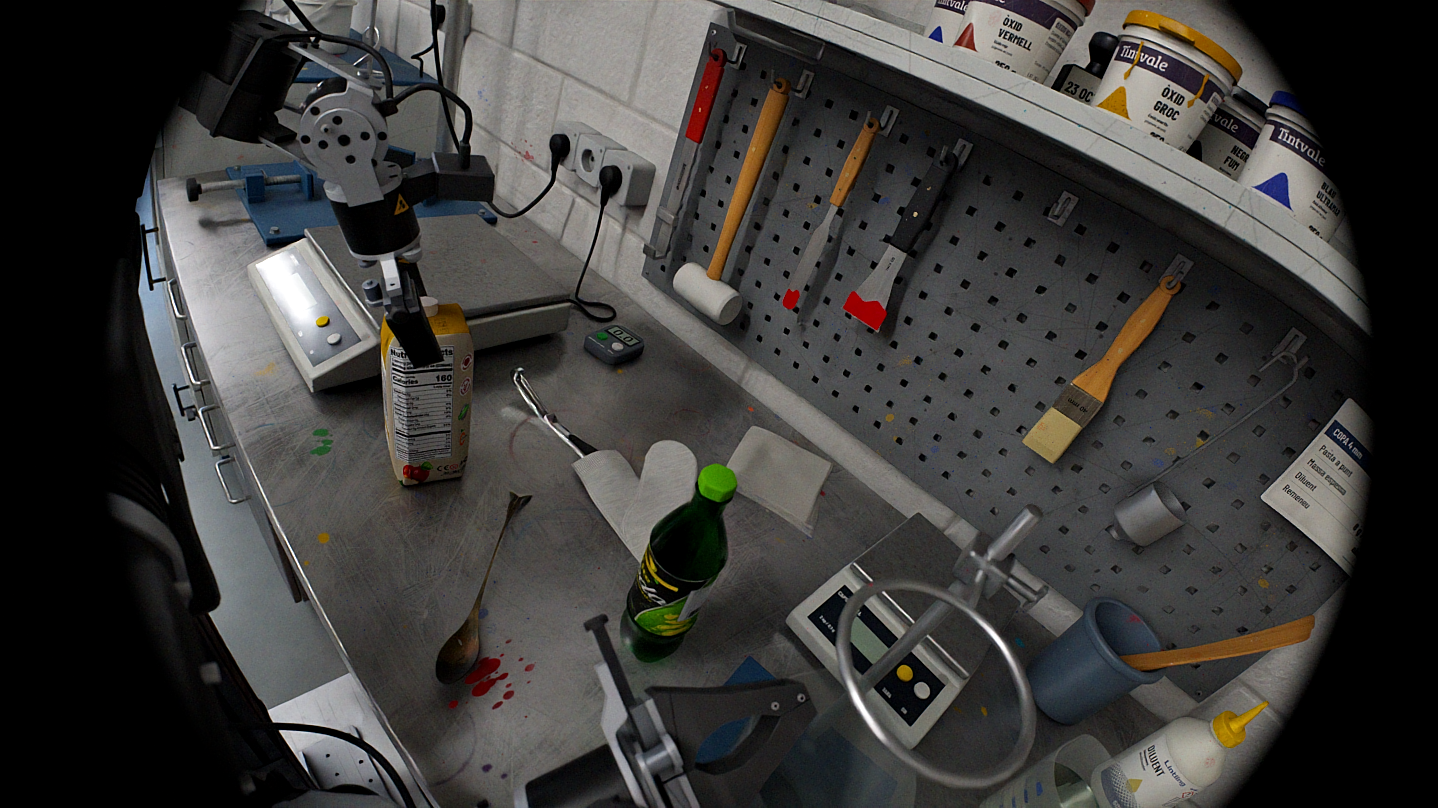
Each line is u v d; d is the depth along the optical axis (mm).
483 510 568
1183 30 317
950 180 624
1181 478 556
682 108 856
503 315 746
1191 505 555
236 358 601
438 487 571
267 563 1249
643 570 434
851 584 595
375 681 406
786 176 754
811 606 568
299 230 829
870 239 706
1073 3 370
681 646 523
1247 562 529
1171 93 341
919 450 748
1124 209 524
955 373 687
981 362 663
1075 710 559
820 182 726
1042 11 374
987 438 684
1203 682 585
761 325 854
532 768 399
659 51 851
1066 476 636
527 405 713
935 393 711
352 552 481
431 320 479
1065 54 529
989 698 584
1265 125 325
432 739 389
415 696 409
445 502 559
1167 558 584
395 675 415
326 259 686
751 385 931
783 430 855
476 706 420
